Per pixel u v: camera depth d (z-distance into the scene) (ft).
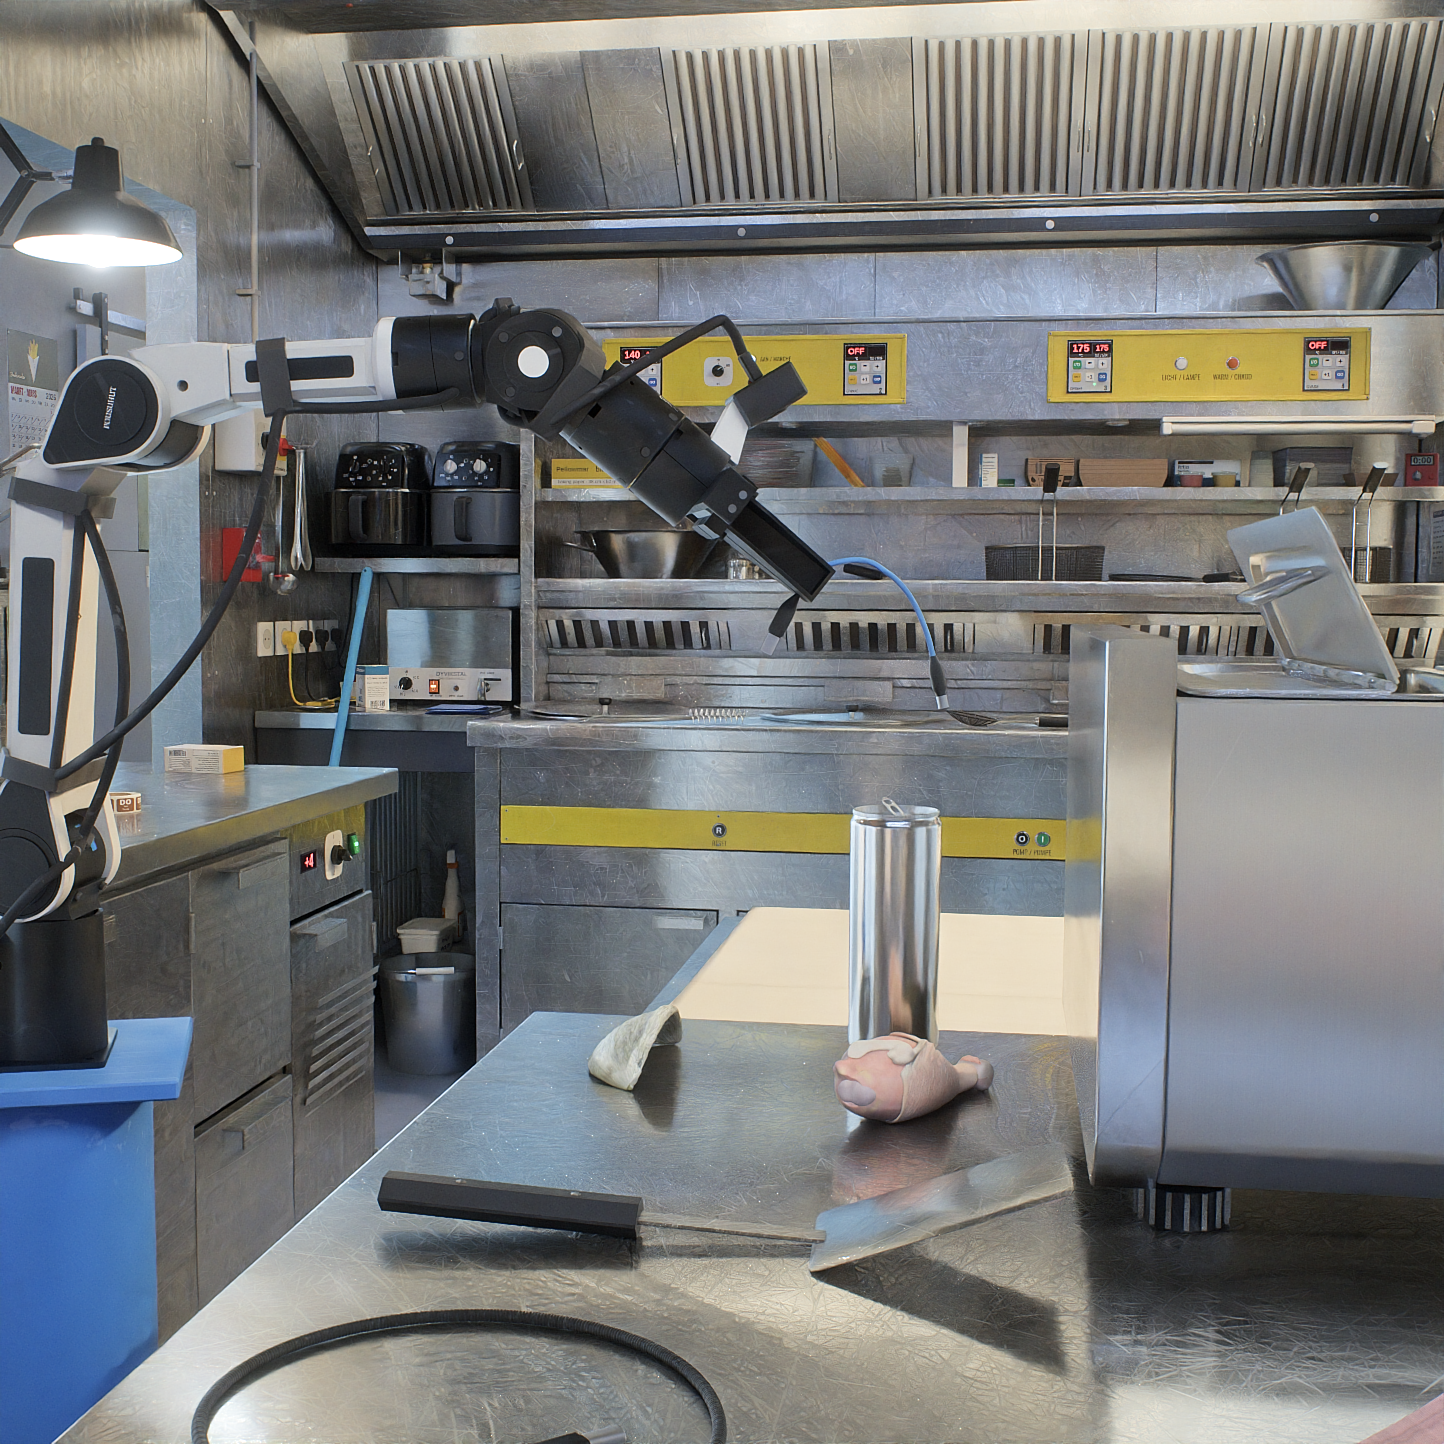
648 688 14.769
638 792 13.311
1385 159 14.588
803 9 14.148
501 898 13.502
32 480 3.493
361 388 3.469
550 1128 3.176
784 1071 3.568
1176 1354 2.237
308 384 3.469
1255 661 14.211
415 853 16.711
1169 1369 2.194
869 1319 2.344
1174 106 14.451
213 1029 7.649
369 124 15.468
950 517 15.699
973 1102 3.356
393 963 14.857
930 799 12.961
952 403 14.129
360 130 15.528
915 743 12.714
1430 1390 2.134
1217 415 13.807
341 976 9.241
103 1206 3.550
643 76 14.806
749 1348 2.251
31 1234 3.488
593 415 3.607
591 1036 3.840
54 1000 3.553
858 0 13.921
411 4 14.072
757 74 14.684
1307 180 14.825
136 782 8.848
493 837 13.464
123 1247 3.594
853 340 14.208
